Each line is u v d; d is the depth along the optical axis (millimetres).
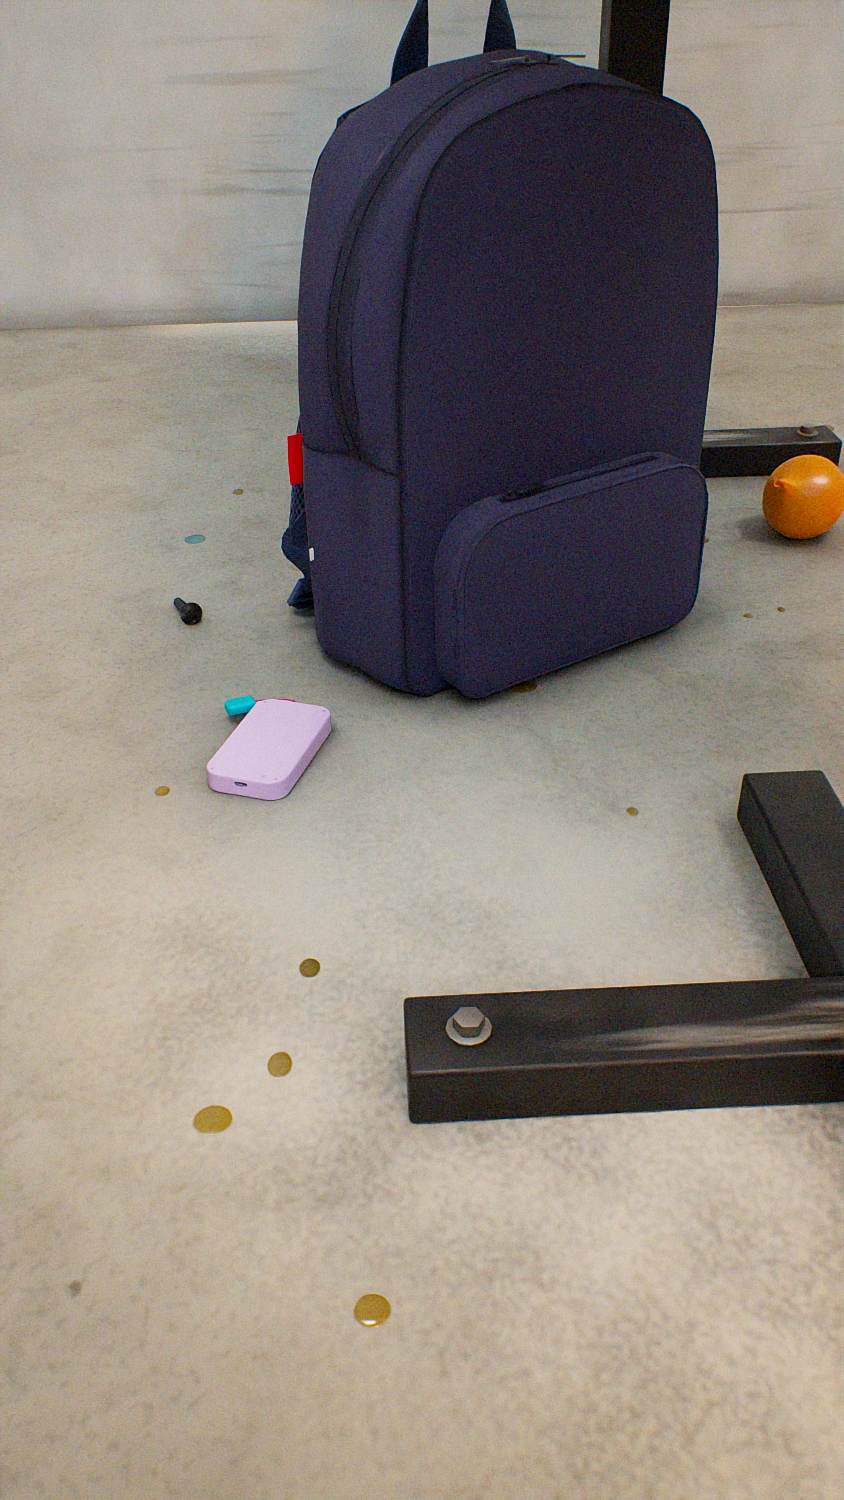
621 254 786
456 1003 576
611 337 814
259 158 1700
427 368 750
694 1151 544
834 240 1796
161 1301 489
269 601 1021
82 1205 527
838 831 682
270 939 668
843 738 826
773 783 723
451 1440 441
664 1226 513
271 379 1564
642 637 954
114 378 1582
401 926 675
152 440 1373
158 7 1595
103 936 673
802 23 1640
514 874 711
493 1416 447
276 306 1811
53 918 687
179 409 1466
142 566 1086
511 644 851
